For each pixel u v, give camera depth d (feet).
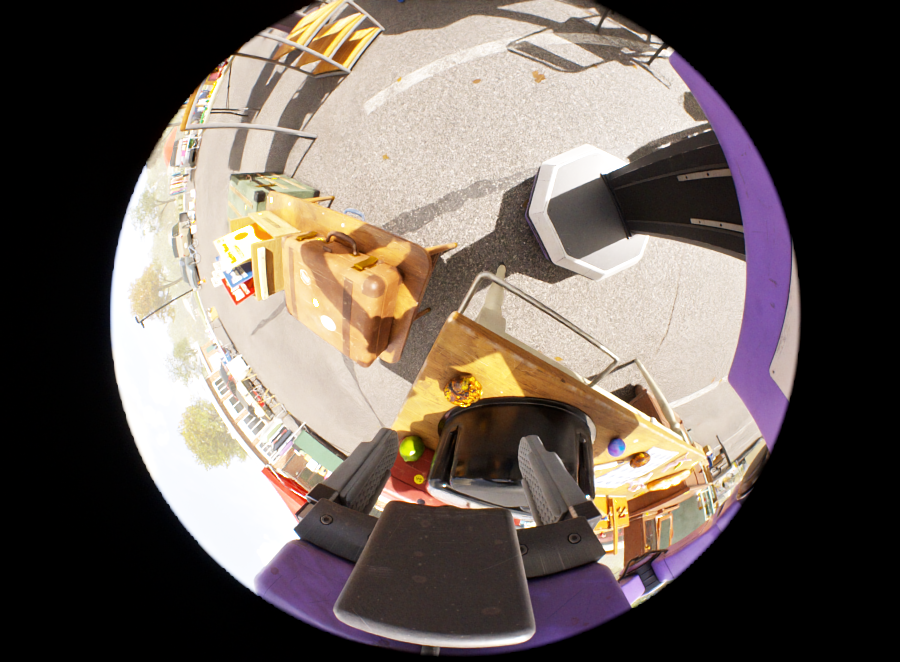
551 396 0.745
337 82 1.717
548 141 1.866
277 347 7.427
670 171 0.508
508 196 2.433
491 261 2.947
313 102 2.002
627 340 2.758
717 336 1.795
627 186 1.082
